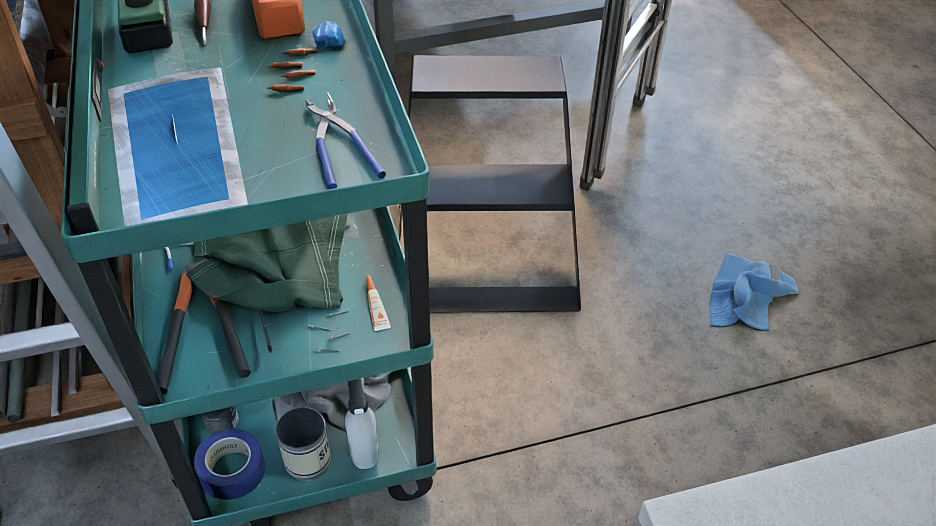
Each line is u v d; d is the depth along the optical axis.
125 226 1.004
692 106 2.683
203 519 1.481
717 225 2.310
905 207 2.376
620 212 2.338
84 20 1.296
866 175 2.469
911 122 2.652
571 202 2.023
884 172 2.480
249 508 1.498
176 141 1.171
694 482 1.773
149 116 1.211
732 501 0.866
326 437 1.556
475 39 2.587
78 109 1.140
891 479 0.885
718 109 2.675
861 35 3.002
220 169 1.133
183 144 1.167
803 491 0.875
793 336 2.048
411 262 1.189
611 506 1.733
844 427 1.871
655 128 2.601
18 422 1.800
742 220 2.326
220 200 1.090
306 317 1.409
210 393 1.254
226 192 1.102
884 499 0.869
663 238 2.272
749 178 2.448
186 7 1.426
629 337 2.038
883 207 2.374
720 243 2.263
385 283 1.464
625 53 2.337
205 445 1.573
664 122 2.622
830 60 2.885
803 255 2.238
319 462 1.560
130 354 1.156
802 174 2.465
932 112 2.692
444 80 1.969
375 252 1.515
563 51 2.884
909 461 0.900
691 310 2.099
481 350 2.003
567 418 1.878
